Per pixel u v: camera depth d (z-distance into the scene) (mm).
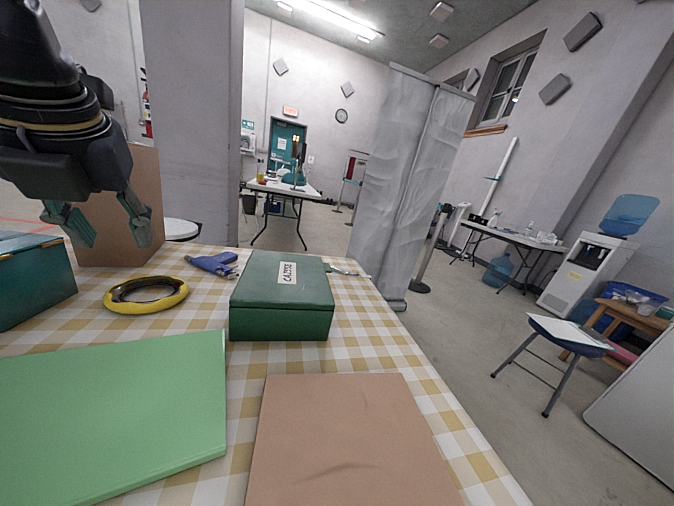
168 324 331
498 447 973
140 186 429
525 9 3535
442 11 3844
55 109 143
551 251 2614
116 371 243
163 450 190
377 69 6081
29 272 285
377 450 215
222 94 1417
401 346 391
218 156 1552
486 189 3894
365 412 248
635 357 1476
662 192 2092
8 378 217
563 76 2926
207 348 294
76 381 226
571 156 2605
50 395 211
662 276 2046
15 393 206
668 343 958
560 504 823
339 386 271
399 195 1478
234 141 1675
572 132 2618
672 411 946
